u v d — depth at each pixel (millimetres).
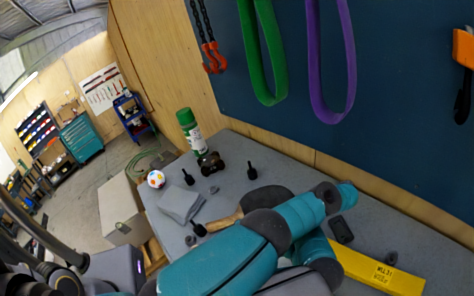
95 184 2367
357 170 422
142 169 2358
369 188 413
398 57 193
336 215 401
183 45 743
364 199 405
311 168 549
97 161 3005
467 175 136
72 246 1409
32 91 1891
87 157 2960
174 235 469
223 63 516
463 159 142
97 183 2375
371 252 291
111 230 1025
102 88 3079
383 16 169
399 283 184
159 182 617
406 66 189
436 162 206
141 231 1196
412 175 270
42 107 2194
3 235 117
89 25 2402
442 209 209
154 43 1000
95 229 1609
